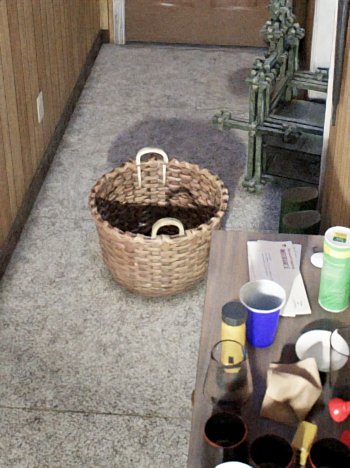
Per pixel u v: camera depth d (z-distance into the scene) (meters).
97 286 2.960
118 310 2.857
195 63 4.537
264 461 1.463
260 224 3.297
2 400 2.510
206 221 3.118
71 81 4.022
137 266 2.789
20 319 2.809
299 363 1.634
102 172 3.592
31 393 2.536
